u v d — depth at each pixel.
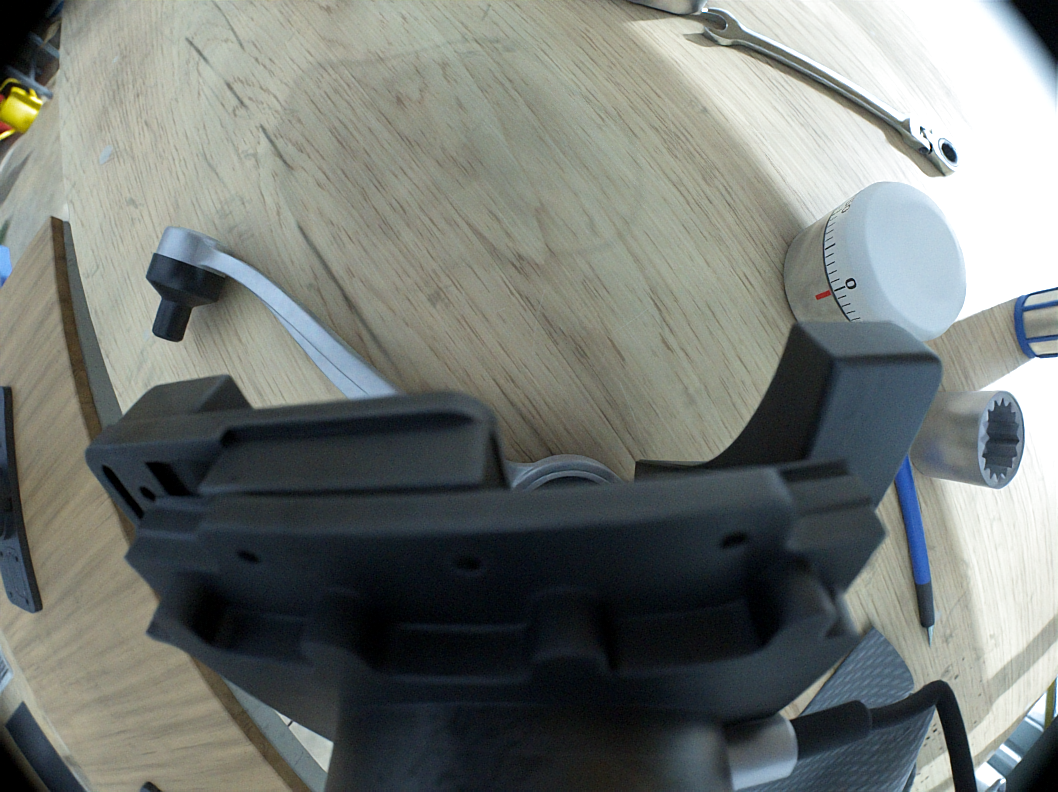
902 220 0.111
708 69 0.174
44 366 0.209
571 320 0.177
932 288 0.111
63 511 0.210
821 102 0.172
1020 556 0.170
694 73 0.174
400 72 0.178
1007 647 0.170
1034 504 0.169
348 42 0.178
